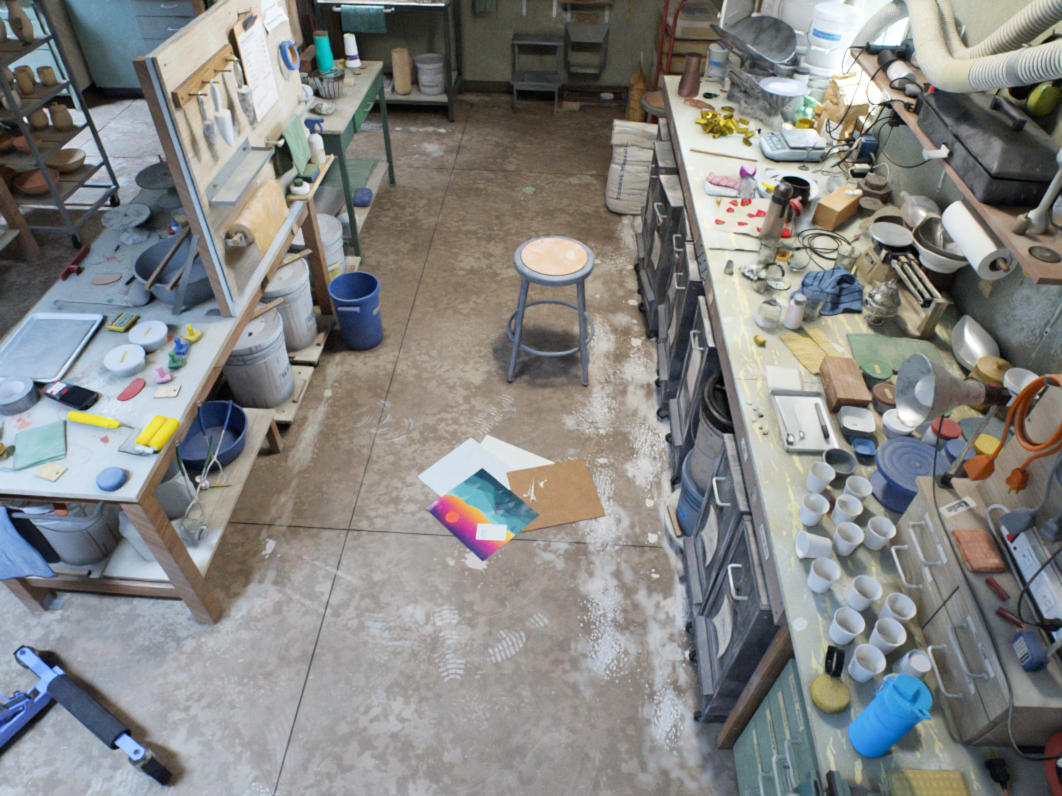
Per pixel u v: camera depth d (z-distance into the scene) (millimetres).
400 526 2724
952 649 1348
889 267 2325
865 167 2922
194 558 2348
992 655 1219
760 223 2653
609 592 2538
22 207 4409
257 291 2648
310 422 3110
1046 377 1168
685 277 2763
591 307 3764
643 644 2396
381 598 2499
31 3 4901
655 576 2589
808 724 1553
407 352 3465
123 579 2523
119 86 5597
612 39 5550
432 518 2755
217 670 2291
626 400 3257
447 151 5077
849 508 1664
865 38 2771
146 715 2178
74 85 3917
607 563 2626
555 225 4364
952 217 1931
